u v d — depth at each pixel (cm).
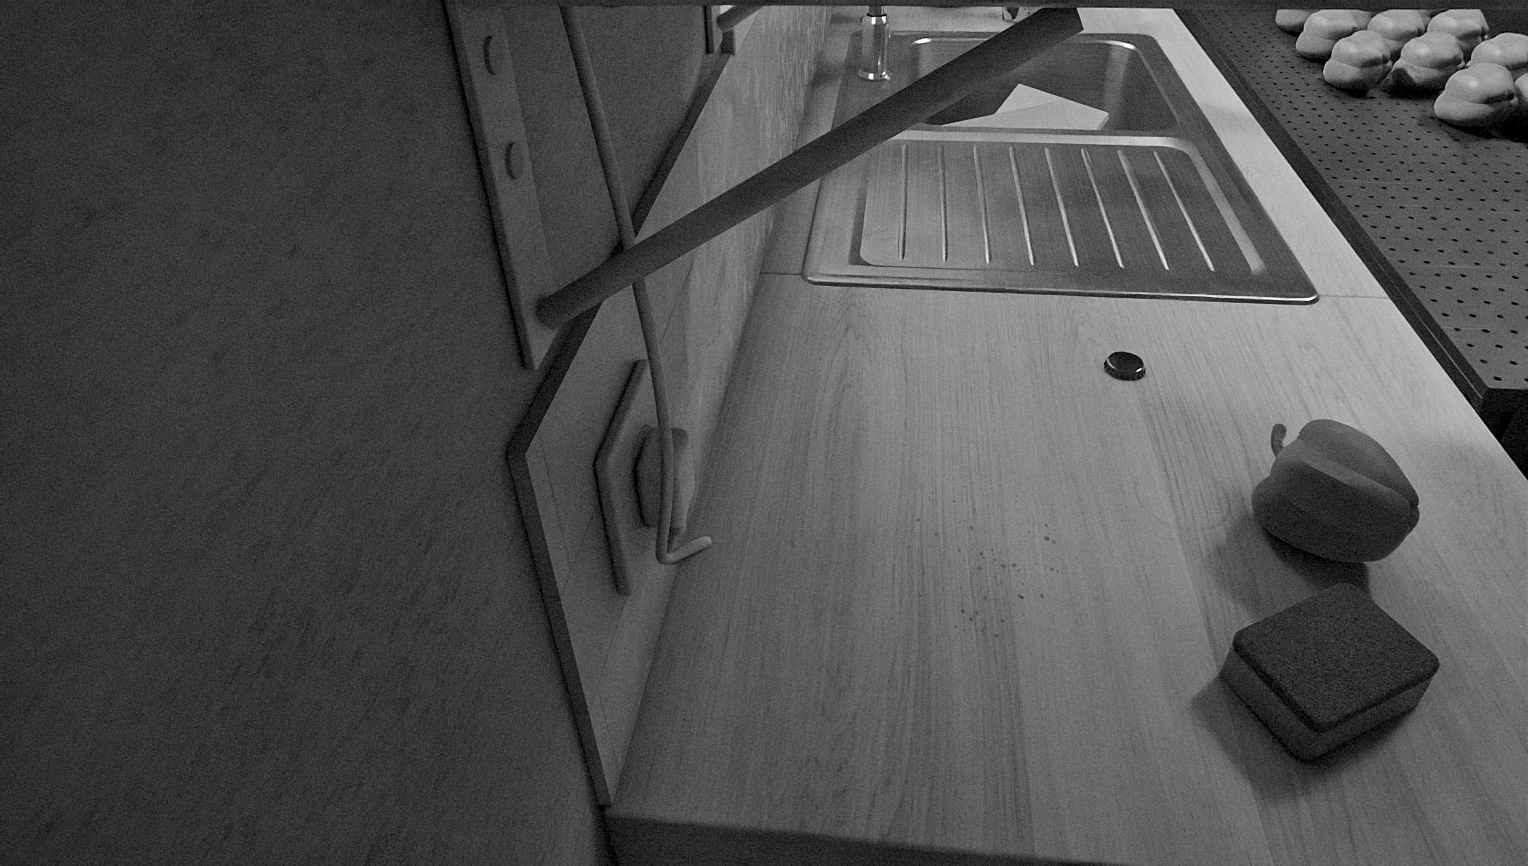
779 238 96.2
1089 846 45.4
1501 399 78.8
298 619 22.6
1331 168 113.6
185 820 19.1
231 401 20.0
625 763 49.7
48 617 15.8
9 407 14.9
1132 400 73.2
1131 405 72.7
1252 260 90.3
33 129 15.2
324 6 22.5
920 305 85.2
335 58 23.1
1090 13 157.2
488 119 30.5
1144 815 46.5
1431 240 99.1
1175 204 100.8
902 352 79.3
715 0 27.3
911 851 45.9
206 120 18.9
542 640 39.1
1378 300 83.7
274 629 21.7
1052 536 62.0
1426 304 88.8
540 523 36.4
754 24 80.8
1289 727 48.4
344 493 24.3
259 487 21.0
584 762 45.4
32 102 15.1
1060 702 51.9
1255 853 44.8
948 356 78.7
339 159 23.4
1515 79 126.2
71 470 16.1
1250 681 50.4
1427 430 69.3
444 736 30.5
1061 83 148.5
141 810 18.0
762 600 58.4
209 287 19.2
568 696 42.7
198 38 18.6
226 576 20.0
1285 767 48.3
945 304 85.2
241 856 20.9
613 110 45.5
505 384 34.3
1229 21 162.5
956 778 48.5
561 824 42.4
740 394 75.3
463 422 31.0
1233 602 57.1
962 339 80.6
